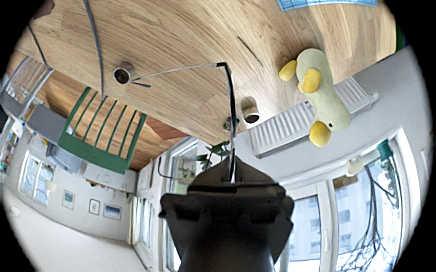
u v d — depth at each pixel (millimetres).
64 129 277
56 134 838
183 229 60
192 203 63
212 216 61
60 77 581
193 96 292
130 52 174
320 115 150
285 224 51
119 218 2598
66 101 910
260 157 729
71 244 720
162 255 1323
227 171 117
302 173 549
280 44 168
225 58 207
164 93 279
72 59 126
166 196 69
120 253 1519
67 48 94
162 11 118
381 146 233
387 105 191
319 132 149
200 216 57
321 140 149
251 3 109
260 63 208
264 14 123
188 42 177
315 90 151
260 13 123
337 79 197
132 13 106
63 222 1156
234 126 99
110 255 1239
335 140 472
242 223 54
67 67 135
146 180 2274
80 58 137
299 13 102
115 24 112
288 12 108
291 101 292
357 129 370
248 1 107
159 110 330
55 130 828
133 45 162
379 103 244
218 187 71
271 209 56
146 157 2543
